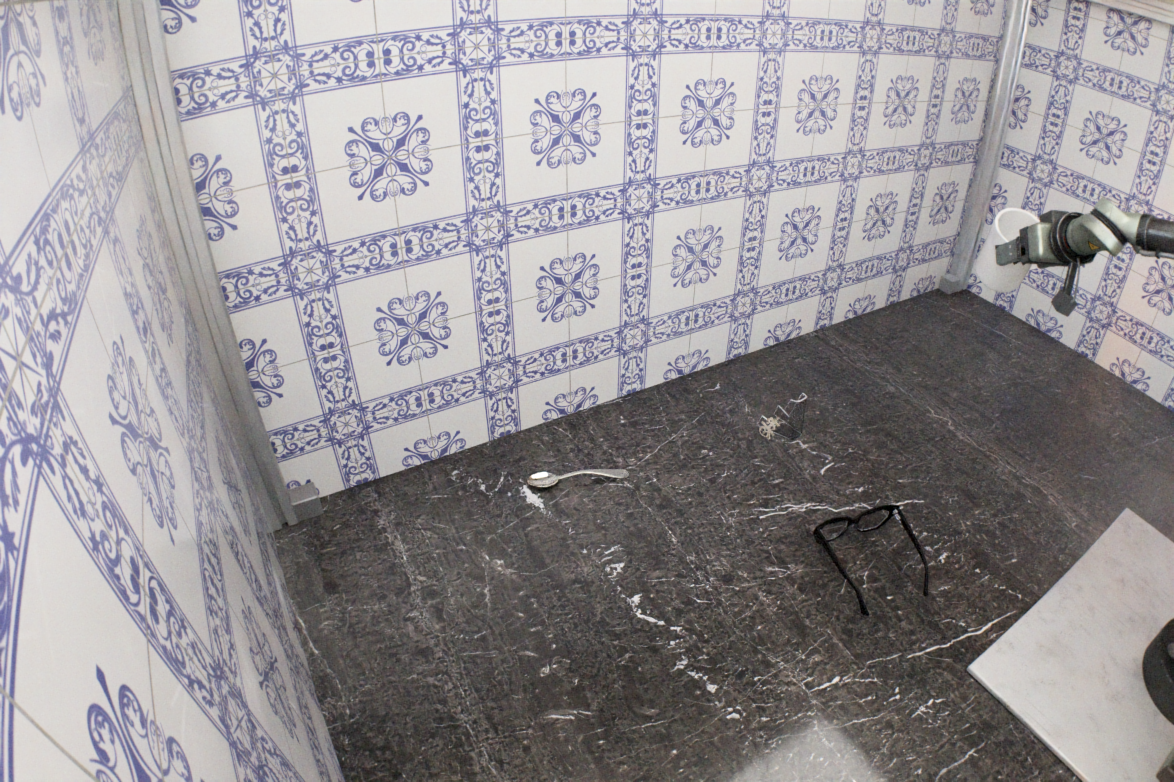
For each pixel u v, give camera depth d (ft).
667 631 2.570
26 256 0.674
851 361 4.180
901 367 4.132
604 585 2.759
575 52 2.648
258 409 2.695
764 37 3.061
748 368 4.098
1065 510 3.047
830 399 3.842
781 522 3.050
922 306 4.831
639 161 3.097
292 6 2.012
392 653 2.453
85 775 0.435
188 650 0.927
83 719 0.481
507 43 2.486
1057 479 3.242
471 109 2.563
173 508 1.166
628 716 2.264
